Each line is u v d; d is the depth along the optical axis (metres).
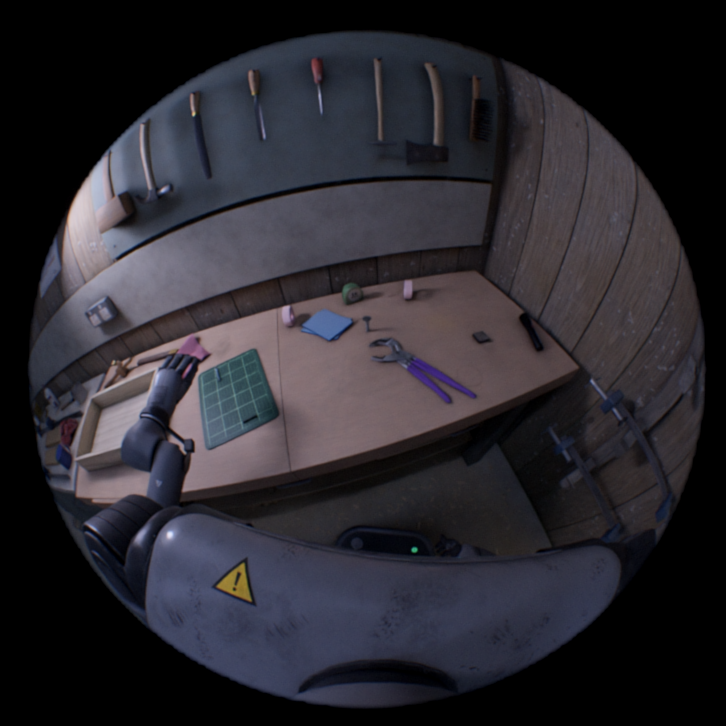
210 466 0.501
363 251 0.869
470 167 0.695
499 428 0.921
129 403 0.625
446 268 1.048
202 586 0.070
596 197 0.423
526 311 0.919
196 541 0.088
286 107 0.432
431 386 0.613
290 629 0.062
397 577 0.086
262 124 0.429
